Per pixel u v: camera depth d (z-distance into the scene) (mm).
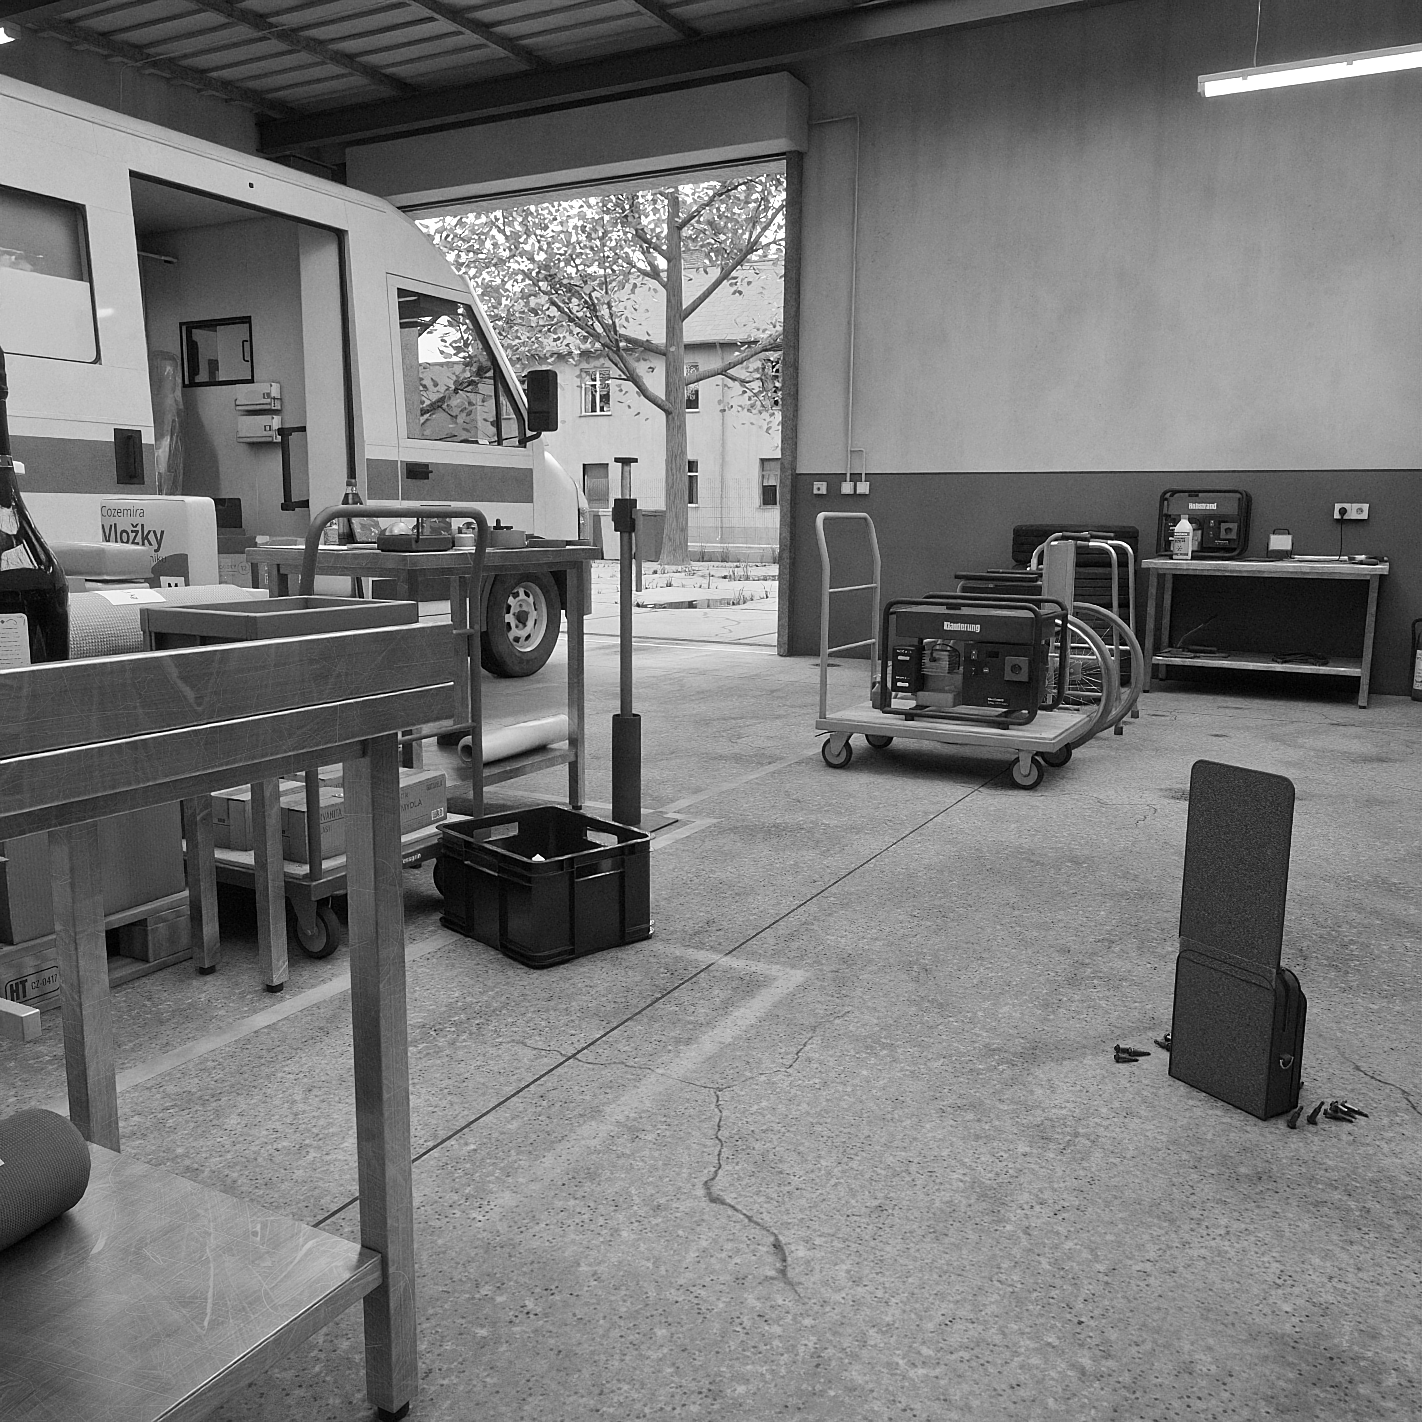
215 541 2286
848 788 4427
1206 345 7137
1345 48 6618
